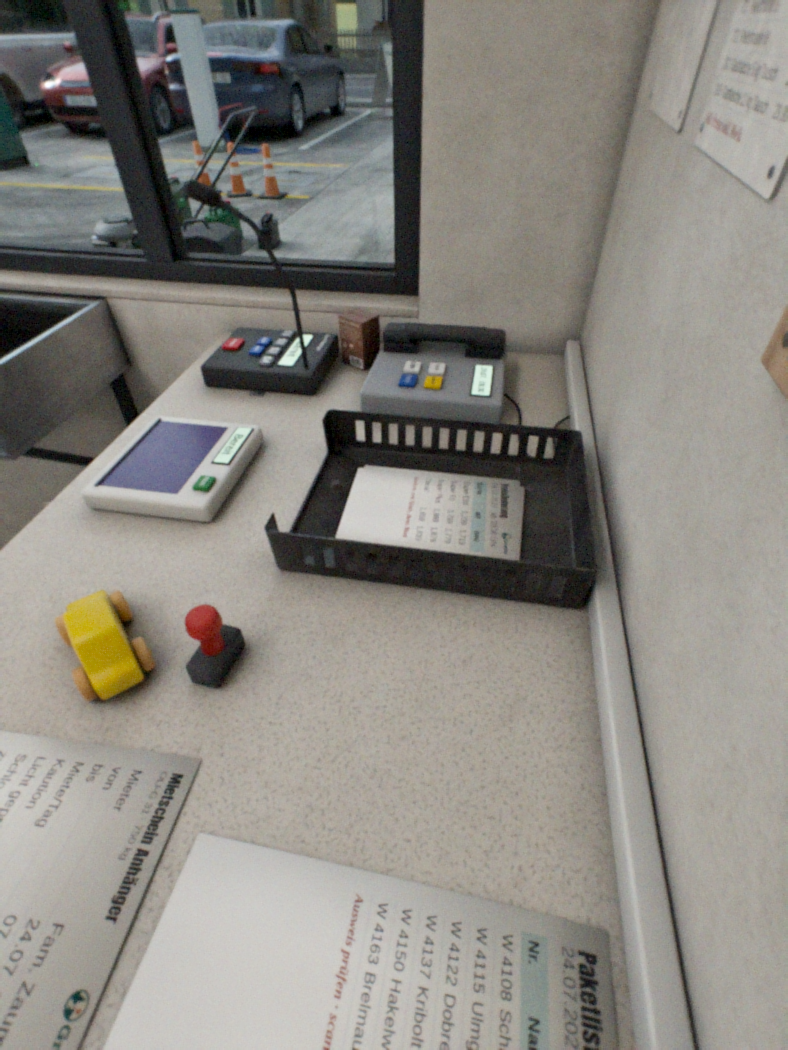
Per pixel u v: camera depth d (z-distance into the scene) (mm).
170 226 1084
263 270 1087
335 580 604
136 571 618
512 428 720
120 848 407
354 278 1064
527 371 968
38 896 386
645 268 598
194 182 748
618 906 379
